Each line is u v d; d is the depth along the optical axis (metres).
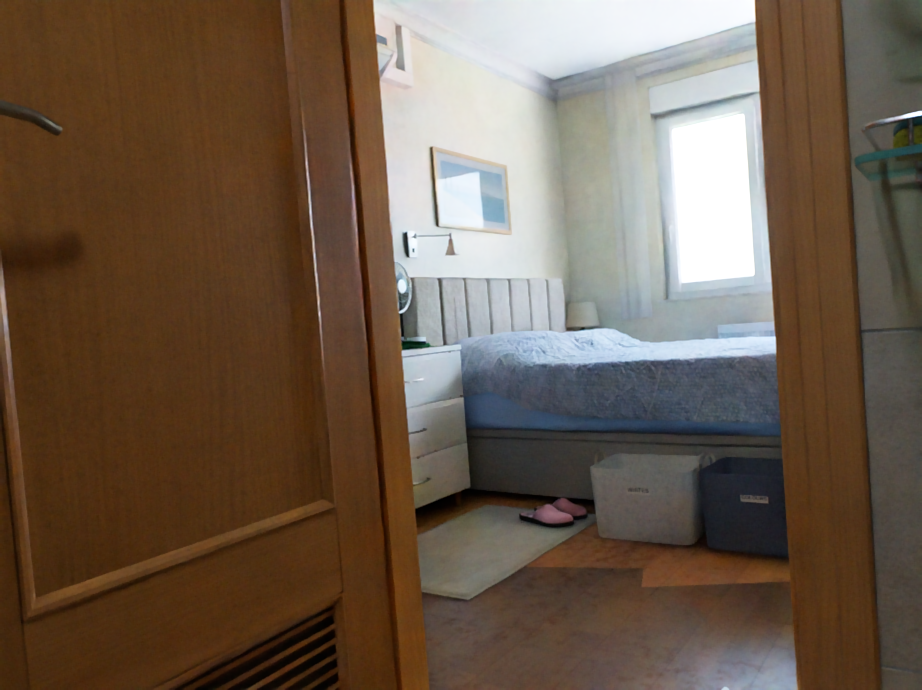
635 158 5.002
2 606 0.781
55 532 0.839
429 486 3.226
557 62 4.868
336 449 1.222
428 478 3.204
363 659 1.253
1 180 0.807
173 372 0.978
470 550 2.748
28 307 0.825
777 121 0.893
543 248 5.167
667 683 1.664
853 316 0.856
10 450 0.792
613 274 5.281
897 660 0.866
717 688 1.626
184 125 1.010
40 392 0.832
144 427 0.938
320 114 1.227
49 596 0.826
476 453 3.617
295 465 1.154
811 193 0.875
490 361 3.530
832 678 0.901
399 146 3.899
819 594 0.903
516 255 4.855
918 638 0.852
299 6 1.198
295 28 1.185
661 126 5.071
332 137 1.249
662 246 5.133
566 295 5.428
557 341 3.828
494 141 4.691
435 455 3.271
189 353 1.000
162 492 0.956
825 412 0.884
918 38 0.810
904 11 0.815
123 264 0.925
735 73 4.715
